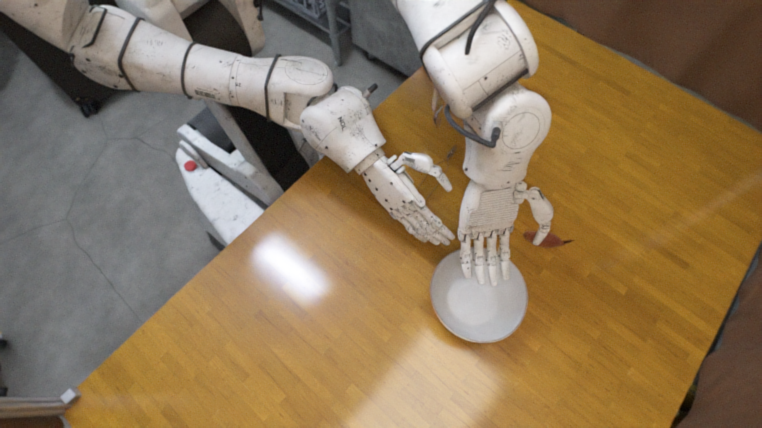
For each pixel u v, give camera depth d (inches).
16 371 55.49
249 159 41.62
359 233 29.64
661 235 29.44
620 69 36.10
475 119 17.66
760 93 31.40
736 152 32.41
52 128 72.83
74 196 66.95
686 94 34.91
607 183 31.26
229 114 34.91
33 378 55.12
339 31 71.39
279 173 43.20
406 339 26.53
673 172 31.65
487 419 24.53
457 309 26.99
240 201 49.69
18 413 21.33
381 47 69.65
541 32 38.03
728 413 21.67
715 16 29.81
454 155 32.37
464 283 27.72
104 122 73.26
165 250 62.90
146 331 26.80
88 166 69.37
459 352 26.17
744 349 23.49
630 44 35.89
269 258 28.89
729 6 28.73
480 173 18.72
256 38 32.11
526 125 16.46
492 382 25.40
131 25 22.49
